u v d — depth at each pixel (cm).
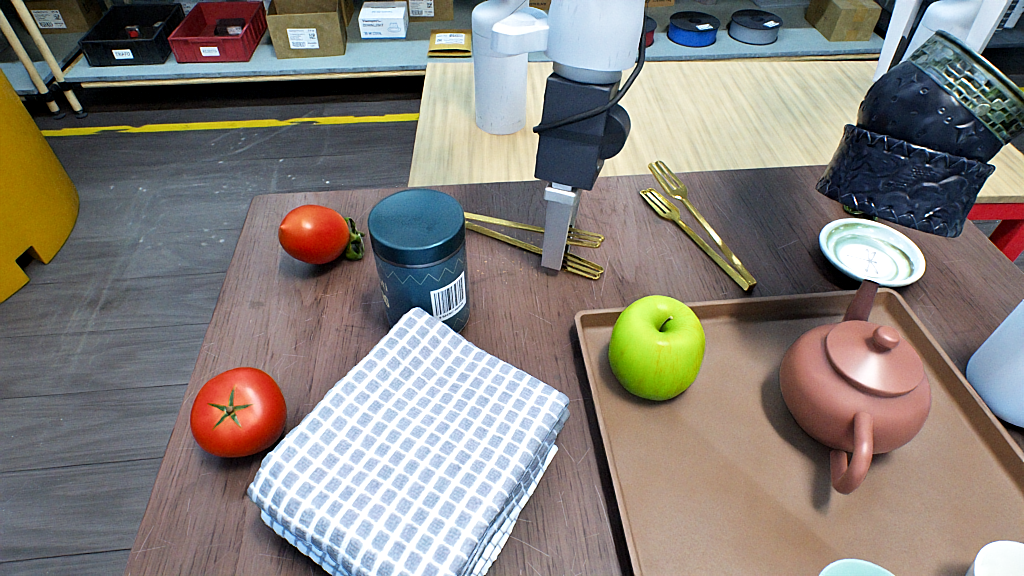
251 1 233.9
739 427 45.8
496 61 94.7
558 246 55.1
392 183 191.7
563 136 48.4
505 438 38.3
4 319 148.5
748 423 46.0
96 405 131.2
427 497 34.8
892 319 53.8
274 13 220.1
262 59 218.7
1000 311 55.4
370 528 33.5
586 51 43.9
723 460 43.8
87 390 134.0
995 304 56.0
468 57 222.4
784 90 117.4
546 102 47.5
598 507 41.5
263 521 40.5
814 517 40.8
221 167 196.7
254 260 58.9
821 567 38.5
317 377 49.0
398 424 38.4
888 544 39.6
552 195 51.4
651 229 63.1
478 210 65.0
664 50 229.2
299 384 48.5
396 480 35.6
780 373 45.3
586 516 41.0
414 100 230.6
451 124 106.4
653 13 255.6
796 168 71.7
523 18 47.1
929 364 49.9
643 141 103.3
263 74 213.4
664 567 38.3
